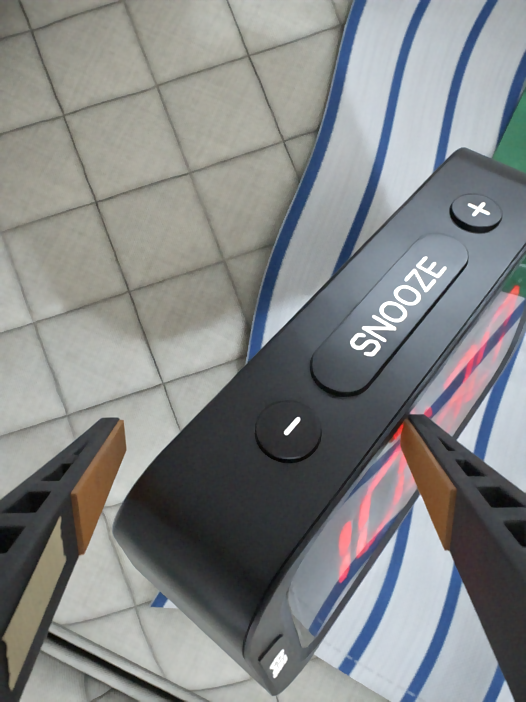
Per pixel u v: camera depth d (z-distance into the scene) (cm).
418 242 13.9
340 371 11.8
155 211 27.8
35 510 9.1
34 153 28.1
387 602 26.1
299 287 27.0
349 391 11.5
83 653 29.0
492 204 14.6
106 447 10.8
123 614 27.0
